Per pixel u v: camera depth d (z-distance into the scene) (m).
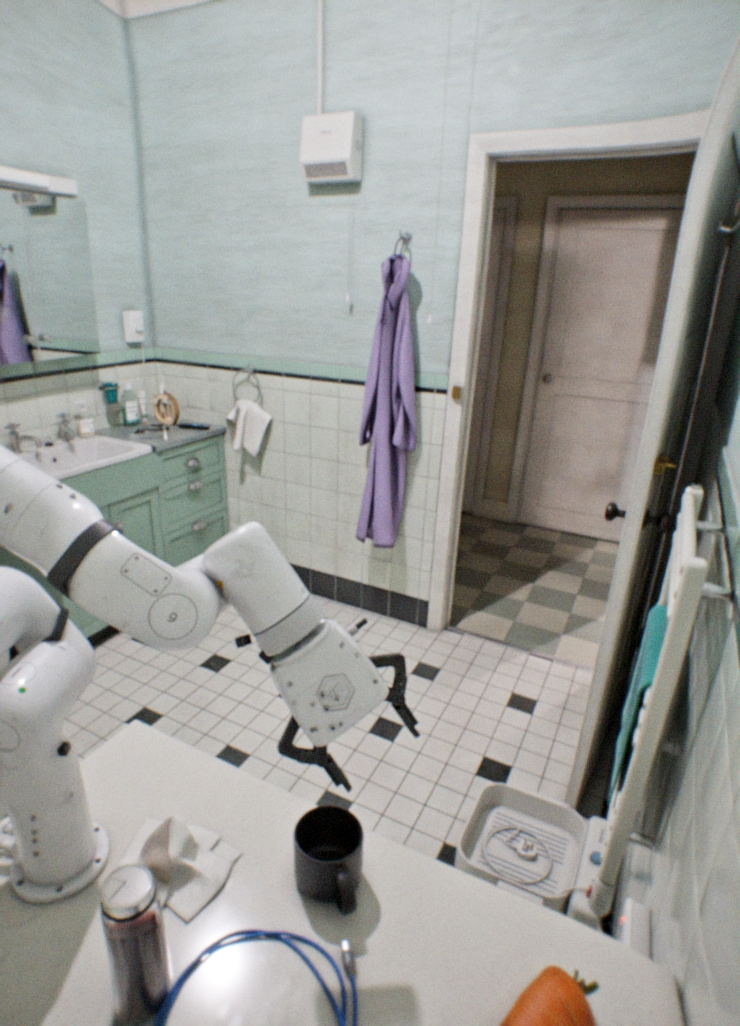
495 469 4.139
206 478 3.029
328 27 2.226
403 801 1.910
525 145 2.035
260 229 2.634
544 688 2.469
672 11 1.785
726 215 1.687
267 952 0.700
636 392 3.578
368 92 2.233
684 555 0.872
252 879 0.792
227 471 3.165
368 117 2.263
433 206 2.258
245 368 2.838
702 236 1.292
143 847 0.793
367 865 0.817
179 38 2.529
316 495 2.934
